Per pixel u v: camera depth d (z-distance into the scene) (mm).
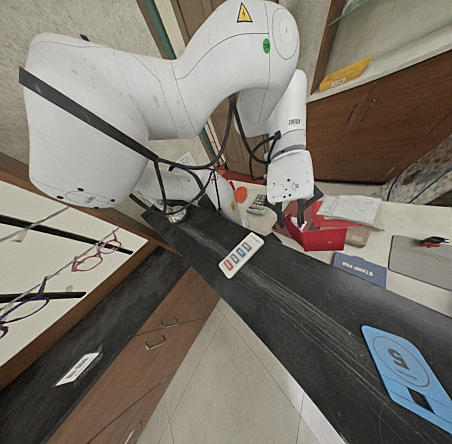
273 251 266
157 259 665
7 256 419
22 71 124
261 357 857
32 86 124
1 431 464
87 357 461
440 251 366
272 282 232
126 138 151
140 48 496
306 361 170
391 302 179
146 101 174
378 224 435
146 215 555
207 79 168
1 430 465
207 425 802
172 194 330
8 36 367
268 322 201
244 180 2175
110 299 609
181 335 783
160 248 710
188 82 177
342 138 1145
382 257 390
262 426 740
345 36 1002
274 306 210
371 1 911
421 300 329
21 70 124
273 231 554
